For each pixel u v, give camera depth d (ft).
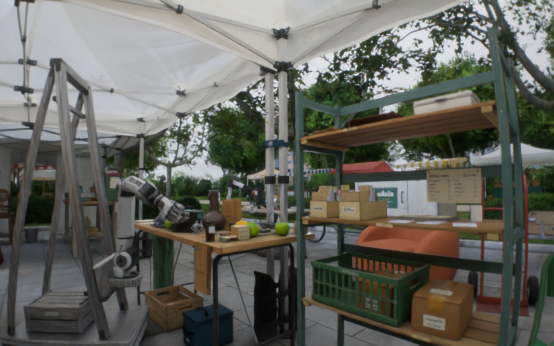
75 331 4.757
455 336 2.657
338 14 5.319
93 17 7.986
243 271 11.510
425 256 3.803
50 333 4.640
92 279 4.707
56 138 19.065
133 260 5.253
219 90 8.681
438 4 4.133
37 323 4.602
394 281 3.091
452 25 20.073
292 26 6.463
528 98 19.601
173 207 4.100
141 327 5.514
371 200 3.801
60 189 5.884
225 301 8.236
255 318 5.994
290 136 35.274
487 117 2.626
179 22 4.998
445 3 4.046
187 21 5.104
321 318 7.030
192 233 5.194
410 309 3.266
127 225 5.269
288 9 6.002
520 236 2.845
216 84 8.408
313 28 6.017
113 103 12.498
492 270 3.168
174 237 5.071
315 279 3.992
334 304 3.709
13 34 8.051
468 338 2.654
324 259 4.205
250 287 9.512
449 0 3.991
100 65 10.457
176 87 10.369
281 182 6.312
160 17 4.764
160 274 8.461
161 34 7.688
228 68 8.278
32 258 12.541
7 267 10.559
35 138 4.628
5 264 10.986
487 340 2.558
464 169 3.468
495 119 2.686
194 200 34.644
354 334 6.122
